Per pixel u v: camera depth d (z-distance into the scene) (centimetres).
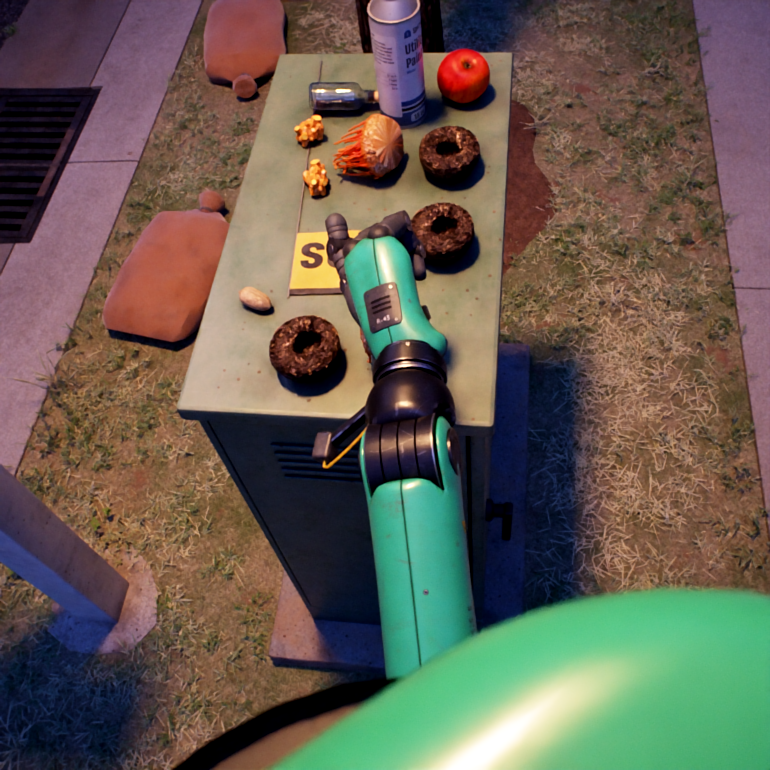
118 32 291.2
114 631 171.1
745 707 8.1
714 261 210.1
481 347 93.7
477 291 98.2
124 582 174.0
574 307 207.2
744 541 169.7
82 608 164.9
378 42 104.5
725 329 198.4
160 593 174.9
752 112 237.7
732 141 232.0
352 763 8.5
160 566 179.3
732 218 216.5
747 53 252.0
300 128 112.9
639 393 191.9
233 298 101.1
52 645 171.9
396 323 71.7
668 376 193.7
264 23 267.7
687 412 188.0
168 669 166.9
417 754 8.3
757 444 180.6
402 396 66.1
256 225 107.6
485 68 112.6
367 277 74.0
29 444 198.4
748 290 203.3
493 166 109.5
